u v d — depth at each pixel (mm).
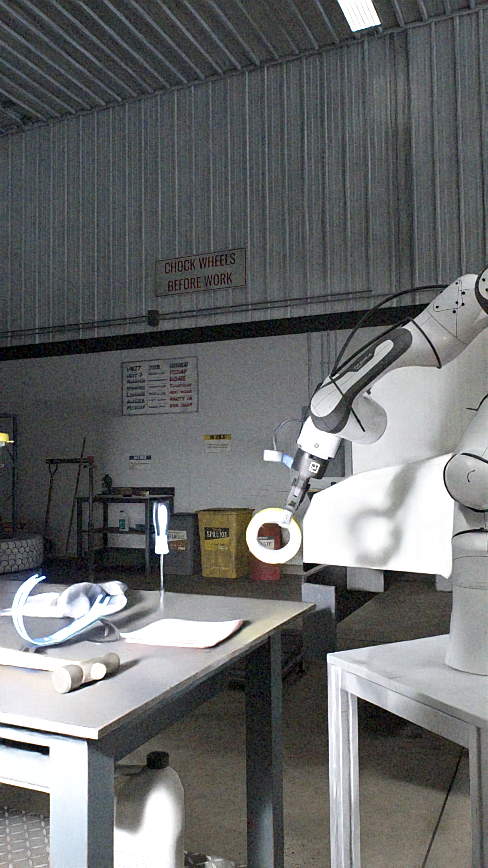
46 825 1700
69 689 945
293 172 7636
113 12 6877
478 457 1151
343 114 7426
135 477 8304
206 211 8059
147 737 1257
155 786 1361
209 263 7988
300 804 2410
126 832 1358
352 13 6657
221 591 6466
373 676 1203
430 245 6993
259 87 7846
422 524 2434
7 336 9146
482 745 985
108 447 8480
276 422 7596
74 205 8840
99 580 7168
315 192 7521
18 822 1716
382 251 7194
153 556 7781
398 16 6993
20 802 2448
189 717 3253
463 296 1312
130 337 8389
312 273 7497
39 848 1598
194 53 7636
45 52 7577
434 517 2418
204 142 8104
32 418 8978
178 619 1362
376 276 7209
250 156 7857
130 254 8465
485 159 6793
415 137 7103
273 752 1454
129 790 1372
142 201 8401
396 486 2476
